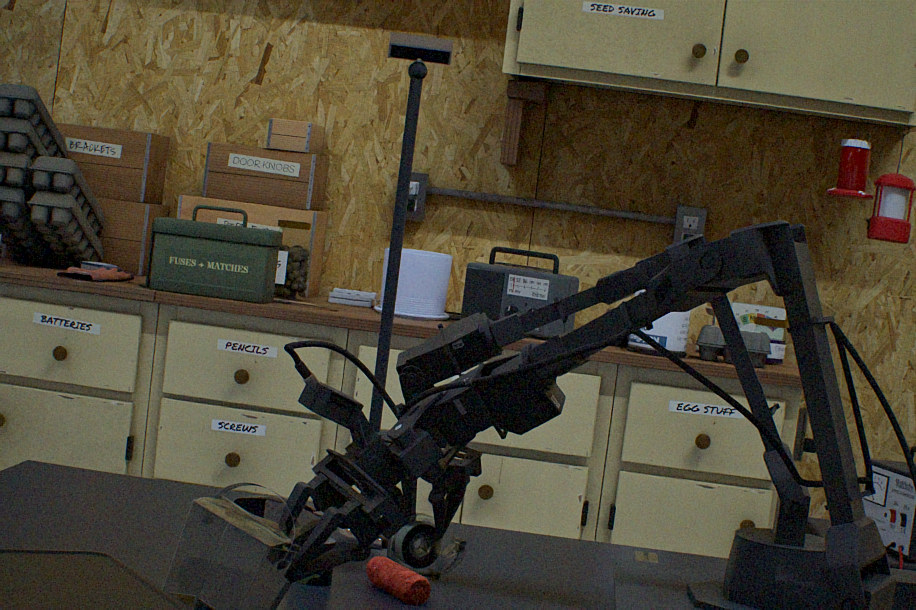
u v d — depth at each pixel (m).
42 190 3.685
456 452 1.564
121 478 2.431
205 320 3.503
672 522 3.409
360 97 4.036
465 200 4.023
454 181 4.024
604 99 3.981
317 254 3.960
